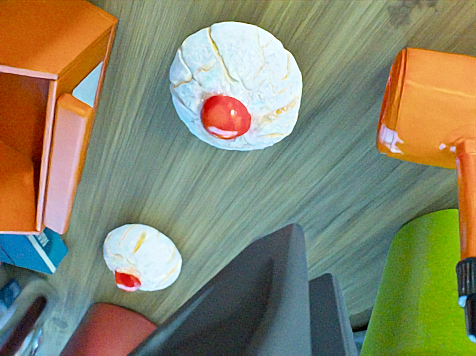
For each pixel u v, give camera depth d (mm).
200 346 66
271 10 136
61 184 173
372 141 158
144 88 176
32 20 138
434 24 123
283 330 53
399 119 113
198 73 134
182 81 141
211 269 258
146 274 238
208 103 134
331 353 73
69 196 178
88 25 147
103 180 230
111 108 190
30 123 210
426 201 169
